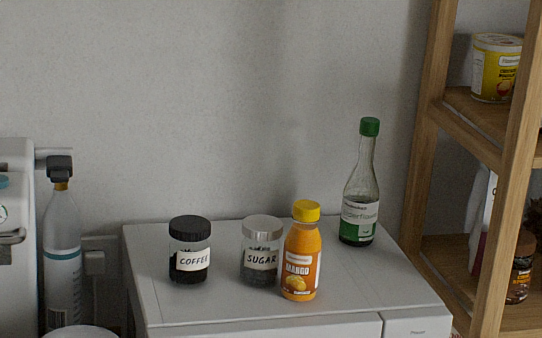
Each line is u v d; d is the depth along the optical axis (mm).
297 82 1593
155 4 1476
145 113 1545
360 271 1484
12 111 1486
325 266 1491
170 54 1515
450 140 1719
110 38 1480
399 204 1747
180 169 1602
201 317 1321
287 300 1383
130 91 1523
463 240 1755
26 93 1480
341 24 1571
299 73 1588
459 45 1645
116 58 1495
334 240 1580
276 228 1387
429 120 1630
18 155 1371
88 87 1502
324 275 1463
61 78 1485
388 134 1680
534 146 1331
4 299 1445
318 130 1640
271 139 1624
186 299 1363
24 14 1430
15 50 1449
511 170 1339
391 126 1675
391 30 1600
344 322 1341
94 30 1468
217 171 1622
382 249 1562
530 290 1593
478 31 1644
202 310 1338
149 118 1550
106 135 1543
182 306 1344
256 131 1610
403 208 1724
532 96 1297
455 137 1520
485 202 1575
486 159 1420
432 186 1749
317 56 1584
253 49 1549
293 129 1627
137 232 1551
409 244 1725
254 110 1594
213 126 1586
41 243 1590
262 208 1674
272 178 1655
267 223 1401
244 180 1642
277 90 1590
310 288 1375
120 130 1546
